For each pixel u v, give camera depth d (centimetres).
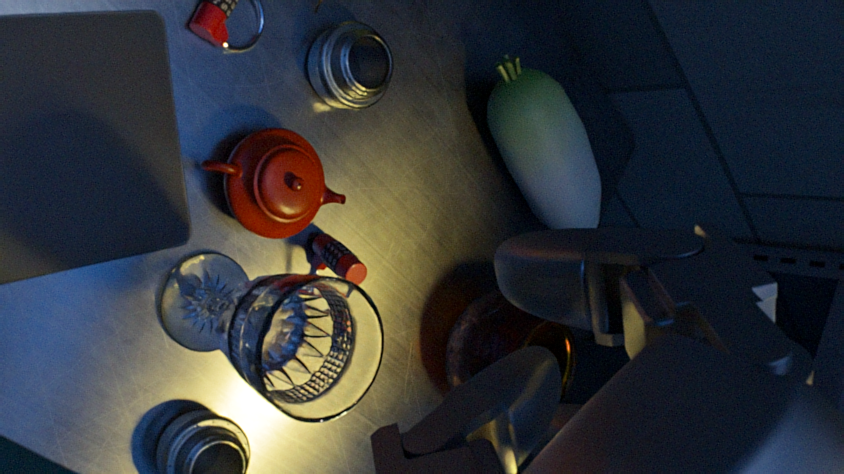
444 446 14.8
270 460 54.7
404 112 60.6
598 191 68.6
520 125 62.2
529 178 65.2
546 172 64.4
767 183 80.7
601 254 15.5
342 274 51.0
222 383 51.3
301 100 53.5
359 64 56.8
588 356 107.4
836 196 75.5
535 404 16.7
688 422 9.4
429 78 62.1
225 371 51.4
